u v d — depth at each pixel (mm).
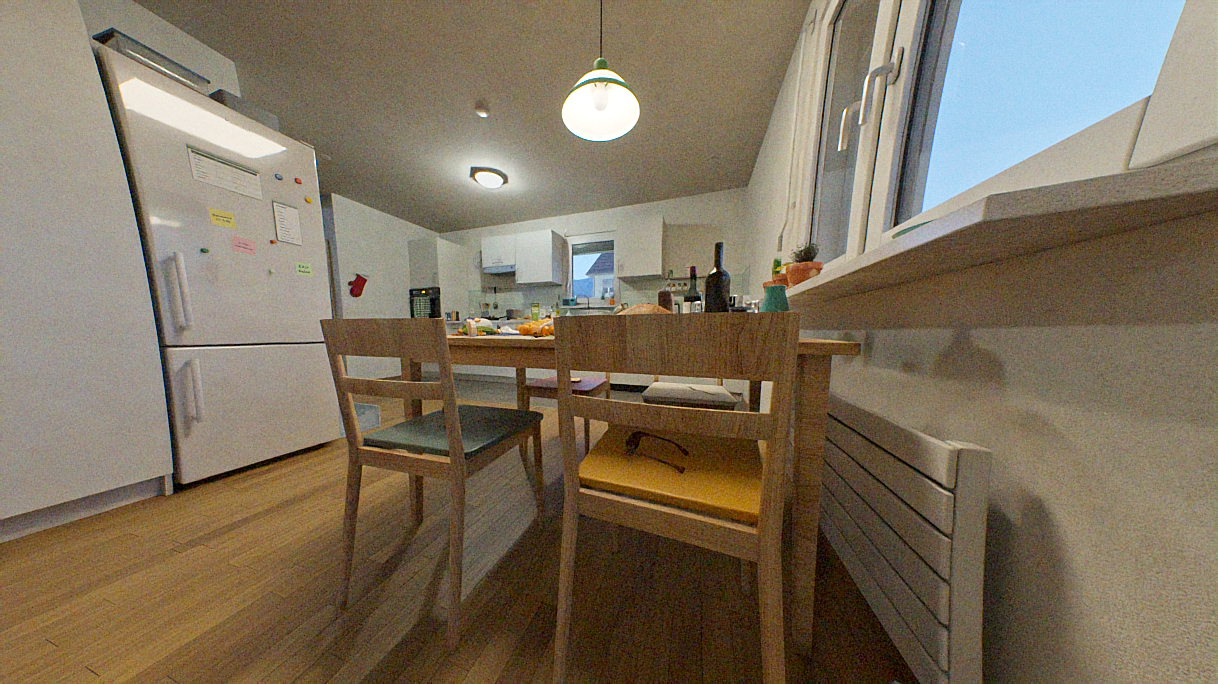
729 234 3608
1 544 1215
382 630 785
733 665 703
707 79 2047
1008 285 497
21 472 1201
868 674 703
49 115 1234
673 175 3245
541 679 672
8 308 1171
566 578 610
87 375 1282
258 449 1673
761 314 409
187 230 1451
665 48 1831
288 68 2056
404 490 1432
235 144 1582
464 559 1003
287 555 1050
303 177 1814
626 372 825
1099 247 404
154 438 1412
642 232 3634
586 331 511
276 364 1720
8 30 1196
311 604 866
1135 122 392
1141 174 292
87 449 1291
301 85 2180
